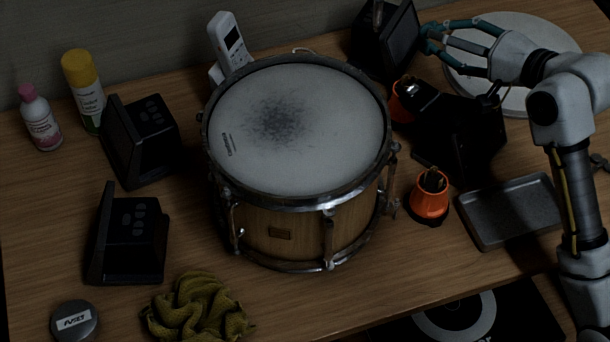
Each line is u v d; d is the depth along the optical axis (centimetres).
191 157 127.4
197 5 132.8
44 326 108.9
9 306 111.0
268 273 113.7
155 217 109.1
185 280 109.8
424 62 140.3
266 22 141.2
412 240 116.9
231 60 124.4
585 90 94.7
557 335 176.2
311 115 107.7
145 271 112.6
